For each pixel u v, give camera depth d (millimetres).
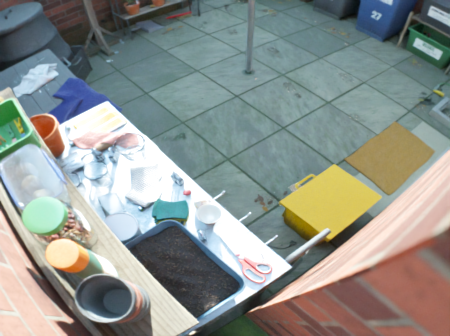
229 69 2677
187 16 3206
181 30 3055
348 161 2131
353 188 1692
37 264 585
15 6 2010
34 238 611
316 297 275
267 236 1857
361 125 2327
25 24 1870
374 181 2047
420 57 2865
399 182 2039
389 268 141
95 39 2800
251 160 2154
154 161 1150
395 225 297
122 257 642
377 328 210
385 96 2513
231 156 2175
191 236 886
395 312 167
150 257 860
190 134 2279
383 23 2789
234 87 2547
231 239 986
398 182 2040
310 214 1614
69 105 1653
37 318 385
